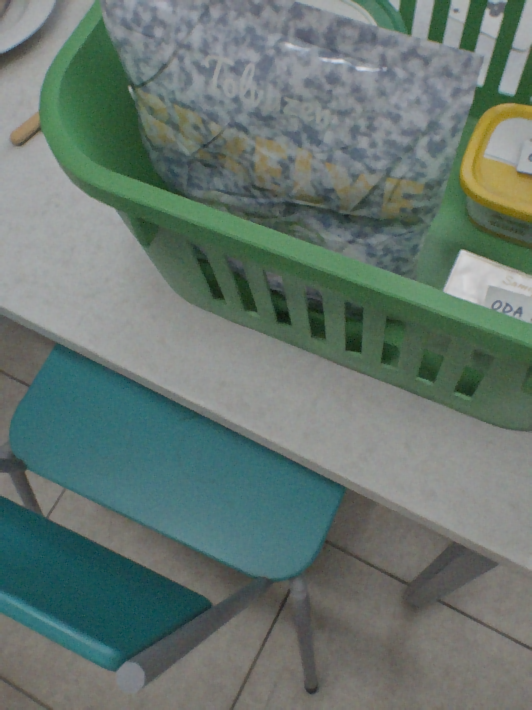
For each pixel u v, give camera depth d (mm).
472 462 469
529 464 466
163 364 511
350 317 500
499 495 460
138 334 521
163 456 796
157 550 1201
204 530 762
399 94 316
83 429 815
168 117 392
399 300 332
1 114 610
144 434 807
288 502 767
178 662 1132
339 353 476
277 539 753
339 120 337
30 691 1130
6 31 630
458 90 308
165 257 451
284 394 496
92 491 786
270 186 391
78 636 385
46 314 533
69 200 571
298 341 492
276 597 1160
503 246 526
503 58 515
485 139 501
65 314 532
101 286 539
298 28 320
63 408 826
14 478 887
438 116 317
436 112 316
